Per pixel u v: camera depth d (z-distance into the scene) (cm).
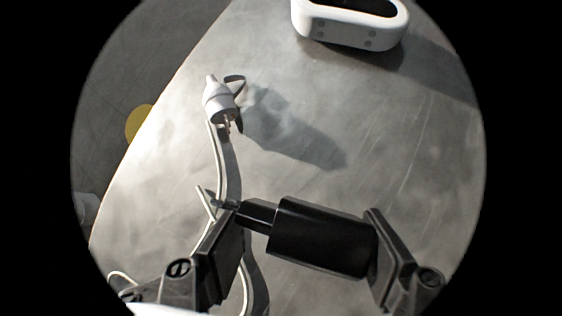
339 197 21.0
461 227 18.7
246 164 22.8
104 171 127.6
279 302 19.9
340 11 19.3
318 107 22.9
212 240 7.3
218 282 7.2
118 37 151.5
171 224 22.7
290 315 19.5
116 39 151.5
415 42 22.9
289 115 23.2
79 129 139.0
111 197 24.3
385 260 6.7
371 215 8.9
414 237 19.3
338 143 22.0
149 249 22.5
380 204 20.4
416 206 19.9
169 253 22.1
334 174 21.5
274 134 23.0
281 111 23.4
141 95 133.8
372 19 18.7
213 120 21.5
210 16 138.7
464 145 20.1
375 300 7.2
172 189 23.4
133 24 151.3
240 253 10.0
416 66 22.4
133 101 134.0
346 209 20.7
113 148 129.6
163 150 24.4
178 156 24.0
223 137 23.7
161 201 23.3
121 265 22.6
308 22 20.8
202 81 25.4
